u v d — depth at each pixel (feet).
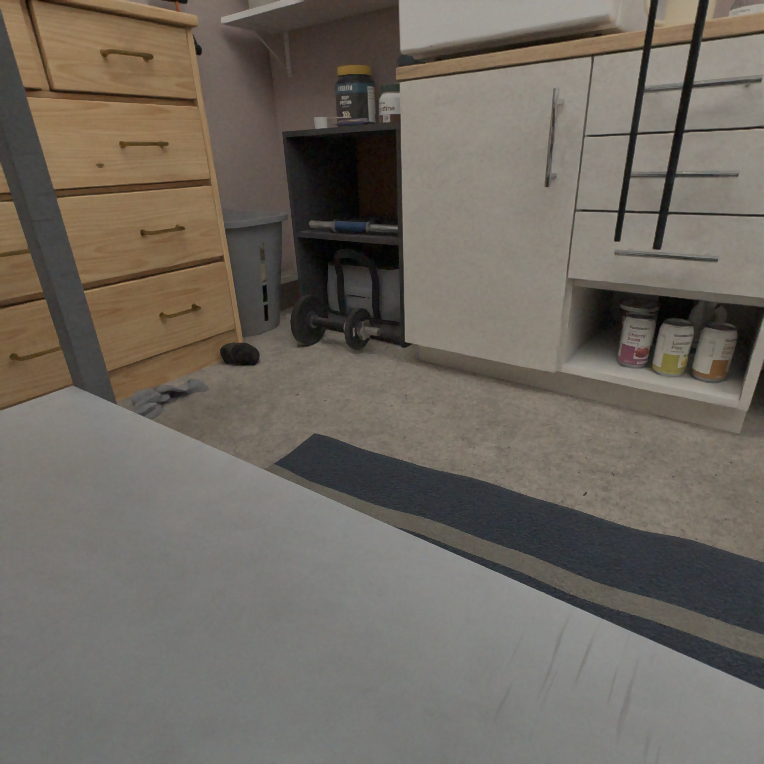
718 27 2.543
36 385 3.570
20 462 1.902
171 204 4.082
